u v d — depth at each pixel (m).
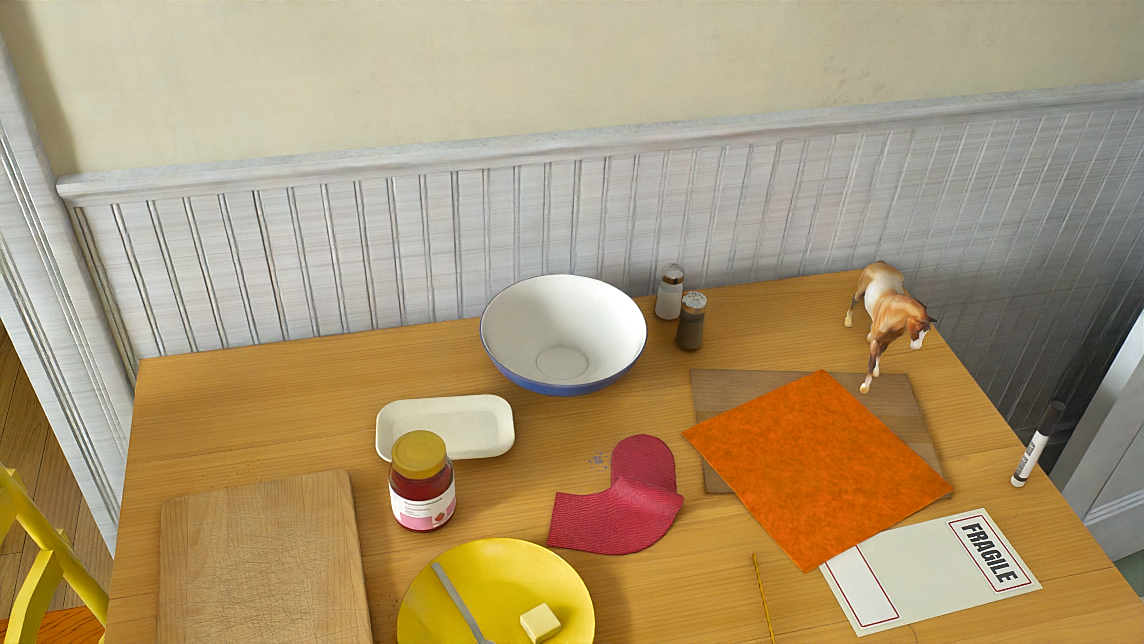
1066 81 1.402
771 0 1.206
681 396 1.294
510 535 1.118
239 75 1.112
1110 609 1.077
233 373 1.293
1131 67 1.413
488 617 1.033
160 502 1.133
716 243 1.443
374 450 1.204
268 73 1.118
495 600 1.049
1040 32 1.334
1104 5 1.329
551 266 1.399
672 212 1.385
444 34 1.137
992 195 1.511
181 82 1.102
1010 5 1.293
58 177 1.138
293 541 1.079
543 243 1.369
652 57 1.220
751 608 1.059
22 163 1.098
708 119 1.297
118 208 1.183
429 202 1.279
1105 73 1.409
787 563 1.105
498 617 1.033
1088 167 1.521
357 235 1.286
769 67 1.270
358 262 1.315
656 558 1.103
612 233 1.385
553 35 1.169
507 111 1.223
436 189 1.268
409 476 1.054
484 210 1.309
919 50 1.307
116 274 1.240
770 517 1.149
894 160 1.417
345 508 1.115
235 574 1.045
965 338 1.730
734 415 1.263
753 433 1.241
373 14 1.101
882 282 1.292
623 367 1.271
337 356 1.324
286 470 1.175
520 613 1.038
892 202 1.473
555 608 1.042
